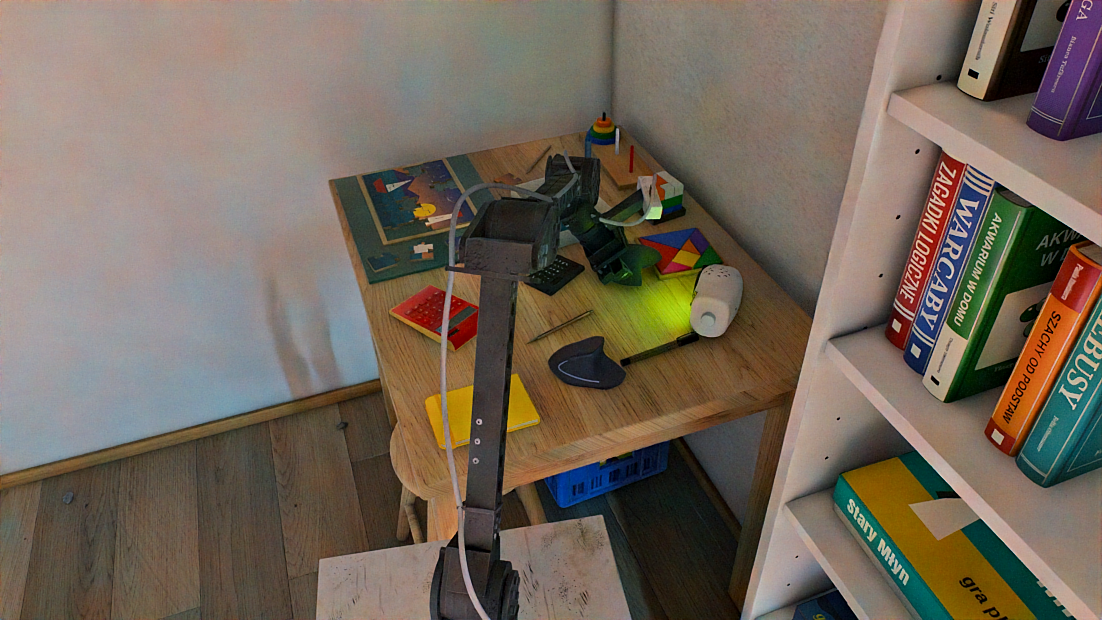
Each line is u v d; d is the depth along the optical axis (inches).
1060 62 20.51
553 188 41.81
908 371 28.63
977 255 24.32
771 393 48.57
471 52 70.57
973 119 22.34
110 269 70.69
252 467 81.32
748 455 68.05
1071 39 20.06
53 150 63.21
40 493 79.26
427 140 74.09
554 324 52.84
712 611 67.84
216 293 75.78
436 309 53.51
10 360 72.42
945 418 26.82
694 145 64.28
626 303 54.40
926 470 34.56
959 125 22.07
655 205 50.62
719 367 49.27
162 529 75.60
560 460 47.79
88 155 64.37
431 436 45.37
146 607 69.24
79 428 79.25
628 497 77.38
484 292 31.70
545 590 40.32
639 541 73.46
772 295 54.72
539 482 79.07
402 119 72.02
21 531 75.70
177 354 78.21
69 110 61.91
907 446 37.28
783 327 52.08
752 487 59.85
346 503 77.57
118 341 75.13
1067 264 21.74
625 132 74.24
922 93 23.74
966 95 23.58
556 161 47.68
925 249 27.02
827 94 47.10
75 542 74.62
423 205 64.11
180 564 72.57
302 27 64.37
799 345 50.68
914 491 33.70
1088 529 23.26
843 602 40.41
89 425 79.46
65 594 70.35
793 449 33.94
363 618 39.33
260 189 71.22
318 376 85.91
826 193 49.43
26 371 73.62
